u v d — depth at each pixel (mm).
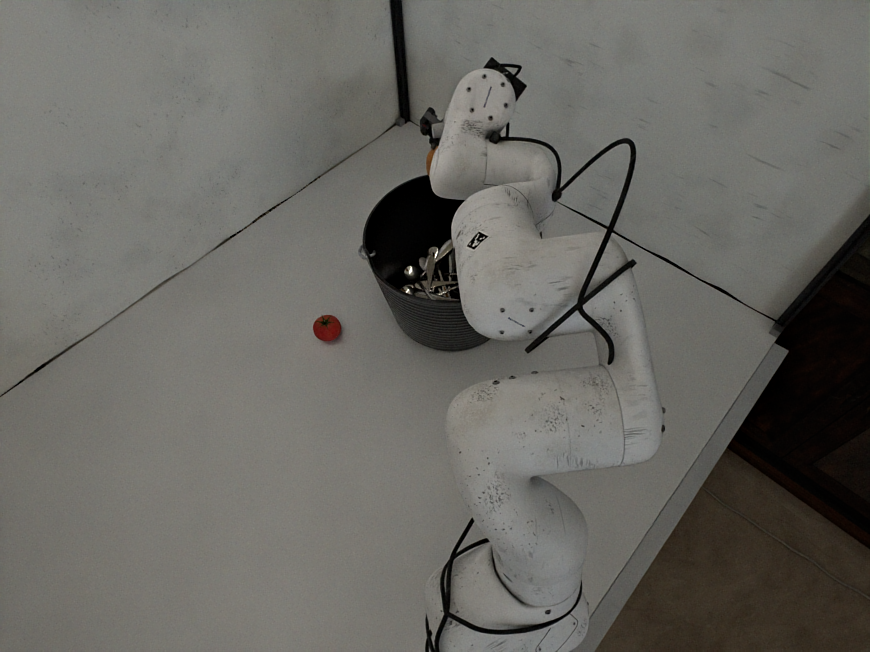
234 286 1250
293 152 1335
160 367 1136
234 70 1100
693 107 984
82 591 901
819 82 827
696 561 1654
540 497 440
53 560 929
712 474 1799
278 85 1199
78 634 866
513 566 453
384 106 1490
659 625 1563
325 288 1238
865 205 892
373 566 908
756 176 985
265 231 1343
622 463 433
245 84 1135
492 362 1118
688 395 1063
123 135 1006
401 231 1152
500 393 433
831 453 1561
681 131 1029
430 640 574
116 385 1115
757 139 945
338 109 1368
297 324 1185
